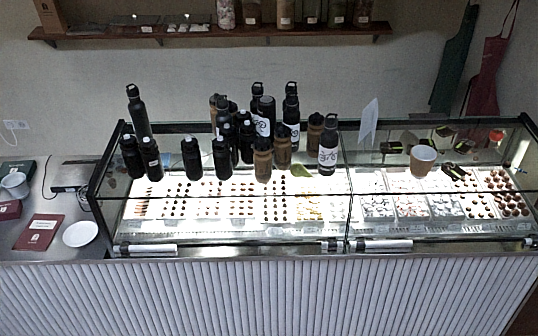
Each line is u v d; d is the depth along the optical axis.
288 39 2.945
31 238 1.933
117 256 1.867
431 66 3.093
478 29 2.597
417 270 1.954
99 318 2.198
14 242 1.932
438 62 3.073
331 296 2.088
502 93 2.337
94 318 2.177
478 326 2.296
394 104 3.298
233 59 3.036
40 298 2.073
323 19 2.858
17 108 3.274
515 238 1.904
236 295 2.067
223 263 1.901
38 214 2.042
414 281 2.025
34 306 2.102
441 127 1.997
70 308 2.134
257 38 2.937
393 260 1.899
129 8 2.792
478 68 2.605
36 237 1.937
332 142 1.662
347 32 2.749
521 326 2.412
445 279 1.999
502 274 1.983
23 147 3.518
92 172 2.204
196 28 2.726
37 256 1.872
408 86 3.197
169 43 2.952
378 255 1.862
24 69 3.064
